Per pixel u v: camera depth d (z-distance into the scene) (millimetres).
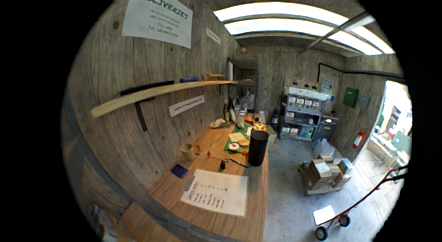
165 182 399
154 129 405
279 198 1017
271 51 1797
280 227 666
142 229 129
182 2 233
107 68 107
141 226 138
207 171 500
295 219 709
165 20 234
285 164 1565
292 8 465
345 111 1500
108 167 149
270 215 825
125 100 137
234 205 334
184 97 605
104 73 102
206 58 746
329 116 1752
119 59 140
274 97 2323
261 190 401
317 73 1689
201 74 740
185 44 458
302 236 489
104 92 126
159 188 357
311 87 1885
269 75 2100
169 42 340
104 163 135
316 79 1769
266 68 2037
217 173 491
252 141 474
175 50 406
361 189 599
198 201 338
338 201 683
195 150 664
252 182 446
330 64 1430
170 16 242
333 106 1885
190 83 384
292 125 2353
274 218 782
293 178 1276
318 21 478
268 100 2402
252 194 385
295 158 1675
